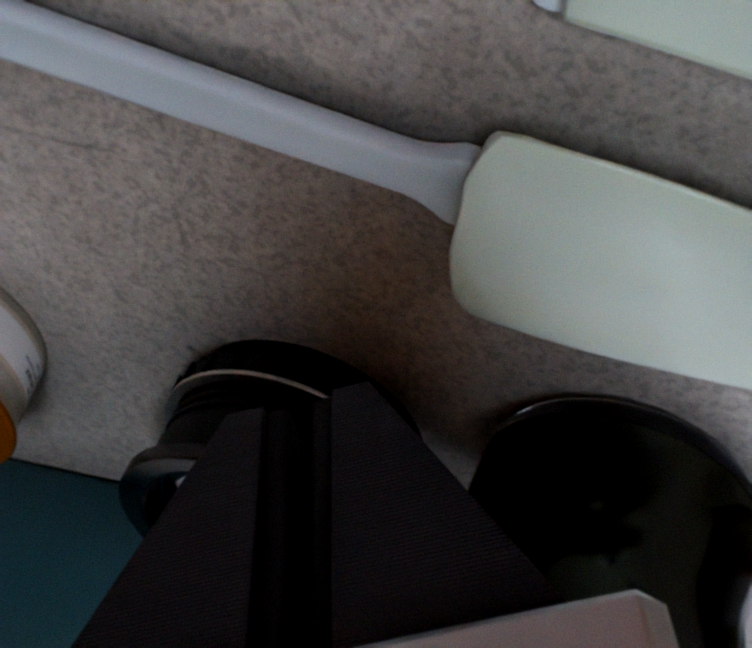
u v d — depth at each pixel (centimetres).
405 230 29.5
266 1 25.5
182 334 36.8
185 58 27.1
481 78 25.1
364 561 8.3
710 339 26.5
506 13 23.6
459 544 8.1
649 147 24.9
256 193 30.4
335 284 32.2
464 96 25.6
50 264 36.3
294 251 31.7
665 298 26.2
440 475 8.7
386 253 30.5
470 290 27.6
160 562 8.8
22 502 46.1
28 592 43.0
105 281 36.0
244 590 8.4
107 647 8.3
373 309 32.5
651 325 26.8
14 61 28.4
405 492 8.7
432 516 8.4
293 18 25.6
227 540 8.8
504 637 7.0
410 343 33.1
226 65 27.3
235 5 25.9
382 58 25.6
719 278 25.3
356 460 9.1
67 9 27.8
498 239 26.2
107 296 36.6
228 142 29.3
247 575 8.5
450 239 29.2
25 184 33.6
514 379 32.7
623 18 21.1
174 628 8.3
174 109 27.7
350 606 8.0
